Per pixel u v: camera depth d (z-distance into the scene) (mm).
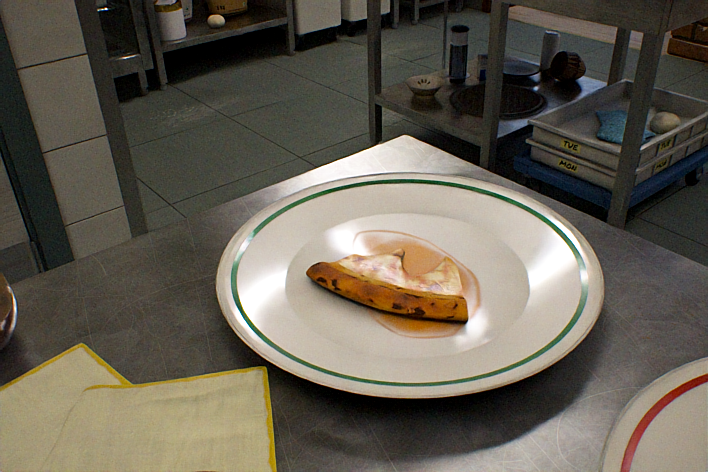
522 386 417
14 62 1468
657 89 2399
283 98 3256
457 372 409
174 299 502
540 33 4029
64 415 406
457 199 591
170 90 3396
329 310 477
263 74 3560
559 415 396
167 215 2341
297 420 399
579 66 2584
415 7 4194
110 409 398
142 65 3208
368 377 405
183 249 559
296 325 461
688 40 3524
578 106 2342
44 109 1560
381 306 467
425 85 2609
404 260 526
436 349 440
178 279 523
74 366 442
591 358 435
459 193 595
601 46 3784
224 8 3662
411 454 376
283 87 3385
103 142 1682
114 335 469
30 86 1520
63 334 472
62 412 409
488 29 4136
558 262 505
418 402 408
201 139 2875
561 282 485
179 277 526
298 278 511
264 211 569
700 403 382
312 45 3968
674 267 517
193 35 3432
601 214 2258
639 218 2231
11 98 1492
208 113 3121
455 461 371
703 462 357
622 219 1938
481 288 494
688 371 396
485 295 486
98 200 1735
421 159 687
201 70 3647
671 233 2146
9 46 1449
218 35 3467
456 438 384
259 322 453
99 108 1640
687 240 2109
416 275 501
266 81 3467
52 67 1534
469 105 2484
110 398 407
